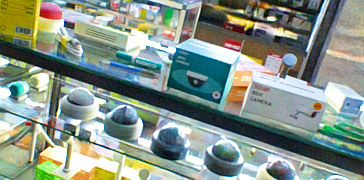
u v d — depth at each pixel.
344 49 3.355
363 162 0.762
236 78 1.003
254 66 1.079
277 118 0.840
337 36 3.340
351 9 3.251
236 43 3.893
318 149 0.779
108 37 1.063
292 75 3.819
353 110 1.010
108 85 0.866
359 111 1.012
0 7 0.936
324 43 3.650
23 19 0.958
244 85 1.029
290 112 0.830
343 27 3.307
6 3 0.935
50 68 0.894
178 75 0.862
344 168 0.776
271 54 3.815
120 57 0.985
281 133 0.792
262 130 0.799
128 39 1.050
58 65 0.886
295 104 0.822
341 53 3.371
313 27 3.612
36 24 0.993
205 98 0.857
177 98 0.832
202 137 0.851
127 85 0.853
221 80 0.835
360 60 3.345
